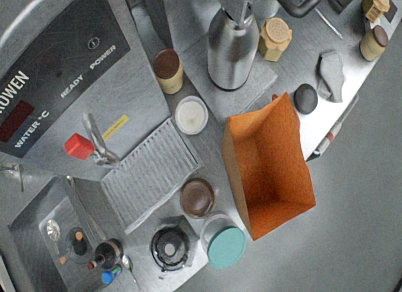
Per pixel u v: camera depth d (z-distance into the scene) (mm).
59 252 714
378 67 1744
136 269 555
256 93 665
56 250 702
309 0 278
